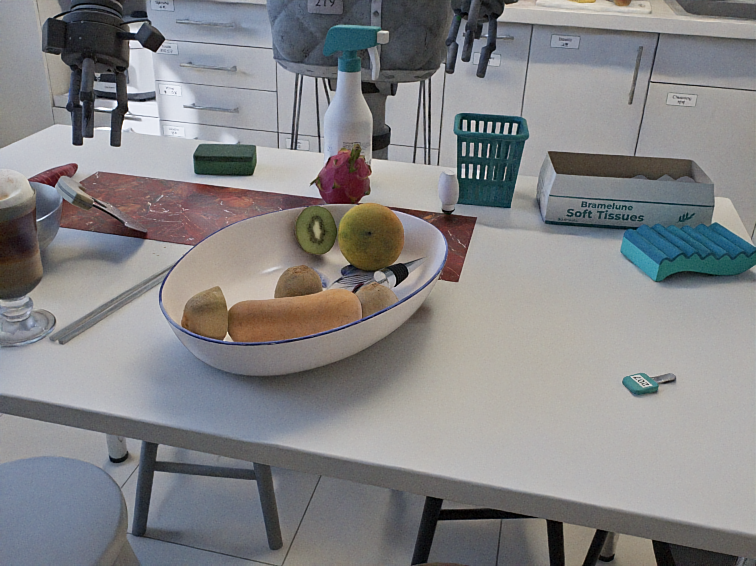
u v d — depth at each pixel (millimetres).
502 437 642
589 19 2130
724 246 943
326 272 884
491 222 1058
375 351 754
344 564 1432
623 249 978
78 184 967
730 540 560
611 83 2232
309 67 1434
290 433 637
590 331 803
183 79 2544
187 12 2435
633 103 2243
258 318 706
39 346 741
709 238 967
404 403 680
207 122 2595
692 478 605
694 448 638
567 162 1128
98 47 923
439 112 2391
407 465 607
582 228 1051
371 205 871
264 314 708
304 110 2493
